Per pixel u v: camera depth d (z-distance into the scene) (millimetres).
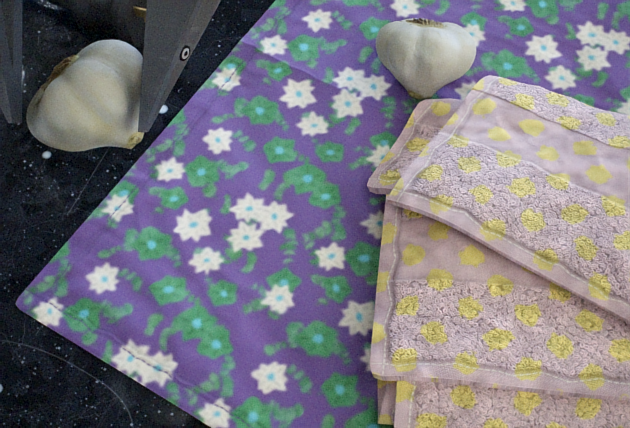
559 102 547
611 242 491
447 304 484
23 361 499
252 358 498
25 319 510
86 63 393
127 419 484
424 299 487
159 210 540
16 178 551
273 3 609
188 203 542
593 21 601
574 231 494
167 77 391
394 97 574
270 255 526
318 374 494
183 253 527
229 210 539
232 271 522
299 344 502
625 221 496
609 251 488
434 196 506
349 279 519
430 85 557
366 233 532
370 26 600
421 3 608
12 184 549
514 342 474
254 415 484
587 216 498
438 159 522
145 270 522
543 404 464
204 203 542
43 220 538
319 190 545
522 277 491
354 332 504
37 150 560
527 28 598
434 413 462
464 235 503
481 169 514
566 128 534
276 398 488
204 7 403
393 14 604
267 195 544
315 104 573
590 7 606
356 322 507
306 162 554
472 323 479
